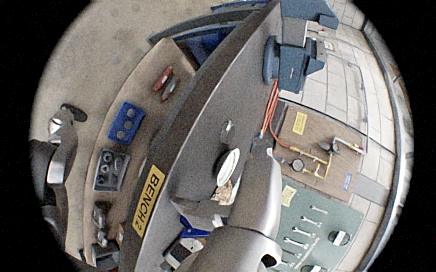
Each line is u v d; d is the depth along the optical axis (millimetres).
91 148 538
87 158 519
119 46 444
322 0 61
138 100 614
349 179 500
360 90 586
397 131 321
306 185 632
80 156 465
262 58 251
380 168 396
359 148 471
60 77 209
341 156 565
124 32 411
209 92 149
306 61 205
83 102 404
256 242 51
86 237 375
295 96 815
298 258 466
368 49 551
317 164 578
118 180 638
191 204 118
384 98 441
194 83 202
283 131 762
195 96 155
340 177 534
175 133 148
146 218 128
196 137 155
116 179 605
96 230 471
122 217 715
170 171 135
